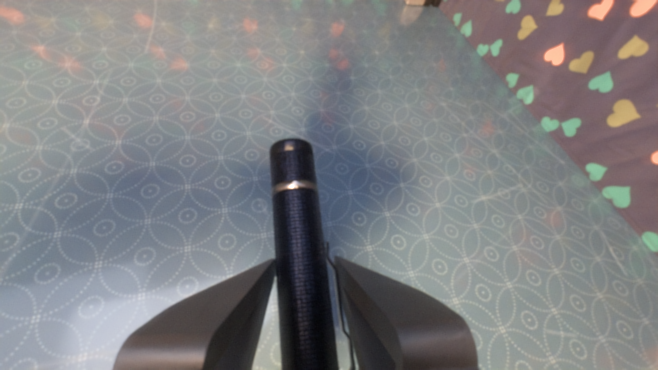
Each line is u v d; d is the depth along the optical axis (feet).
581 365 0.769
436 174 1.066
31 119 0.887
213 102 1.066
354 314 0.367
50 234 0.714
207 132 0.982
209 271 0.732
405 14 1.778
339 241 0.844
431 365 0.213
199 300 0.273
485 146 1.207
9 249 0.681
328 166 0.994
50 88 0.966
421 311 0.246
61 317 0.626
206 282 0.717
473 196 1.037
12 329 0.600
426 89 1.364
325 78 1.270
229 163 0.927
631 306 0.899
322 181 0.954
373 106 1.222
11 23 1.106
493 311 0.809
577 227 1.044
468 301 0.812
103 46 1.127
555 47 1.266
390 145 1.108
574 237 1.015
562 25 1.229
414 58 1.503
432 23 1.775
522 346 0.769
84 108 0.946
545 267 0.923
